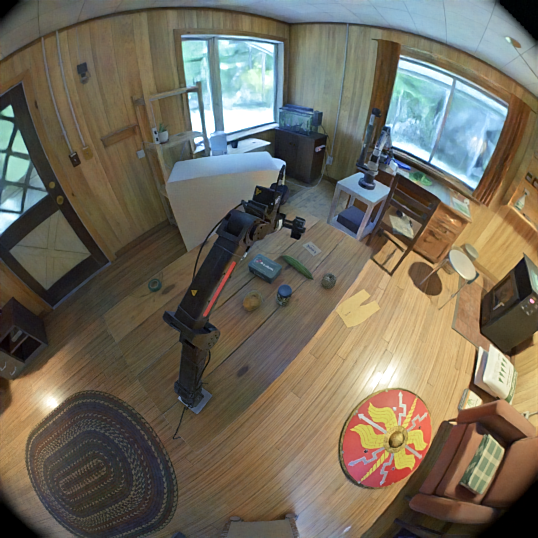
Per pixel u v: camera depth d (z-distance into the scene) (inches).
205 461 35.81
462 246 76.06
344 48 59.08
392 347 54.33
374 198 63.22
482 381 36.58
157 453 35.53
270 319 32.22
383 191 66.82
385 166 72.46
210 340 16.44
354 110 79.80
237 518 23.88
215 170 54.19
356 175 73.89
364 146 58.36
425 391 43.39
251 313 32.94
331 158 105.62
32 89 20.68
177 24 37.94
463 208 55.35
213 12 40.73
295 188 111.26
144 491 26.76
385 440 34.65
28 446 21.62
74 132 41.07
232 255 15.02
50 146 36.74
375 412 41.08
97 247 69.79
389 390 45.32
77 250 63.27
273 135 110.50
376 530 16.05
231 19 47.06
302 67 79.40
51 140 36.23
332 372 51.36
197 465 34.85
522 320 32.80
